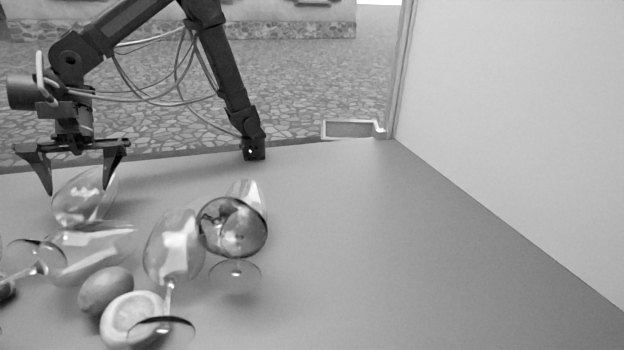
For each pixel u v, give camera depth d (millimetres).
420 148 890
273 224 619
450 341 422
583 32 478
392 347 412
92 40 562
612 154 462
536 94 557
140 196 683
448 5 726
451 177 786
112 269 437
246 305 458
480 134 685
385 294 484
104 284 415
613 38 444
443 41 755
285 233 597
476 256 563
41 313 435
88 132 571
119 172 766
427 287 499
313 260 540
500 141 639
